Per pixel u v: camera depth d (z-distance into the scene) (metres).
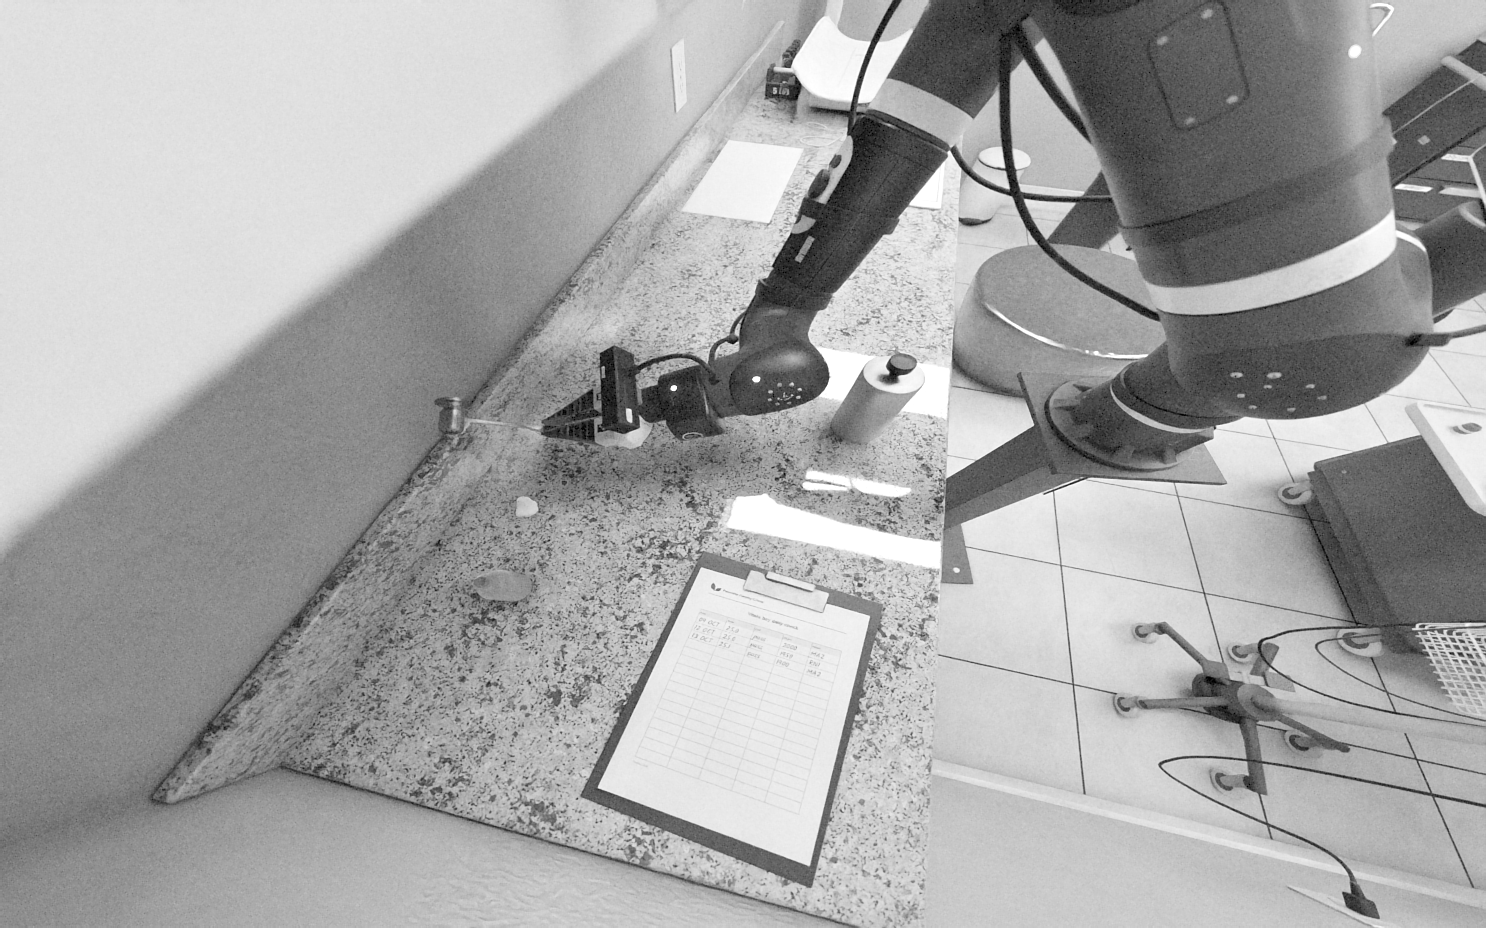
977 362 1.765
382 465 0.479
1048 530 1.520
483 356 0.582
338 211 0.056
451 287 0.496
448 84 0.066
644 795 0.433
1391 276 0.270
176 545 0.325
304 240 0.054
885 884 0.405
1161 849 0.844
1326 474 1.461
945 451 0.665
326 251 0.056
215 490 0.338
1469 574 1.116
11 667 0.265
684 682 0.487
